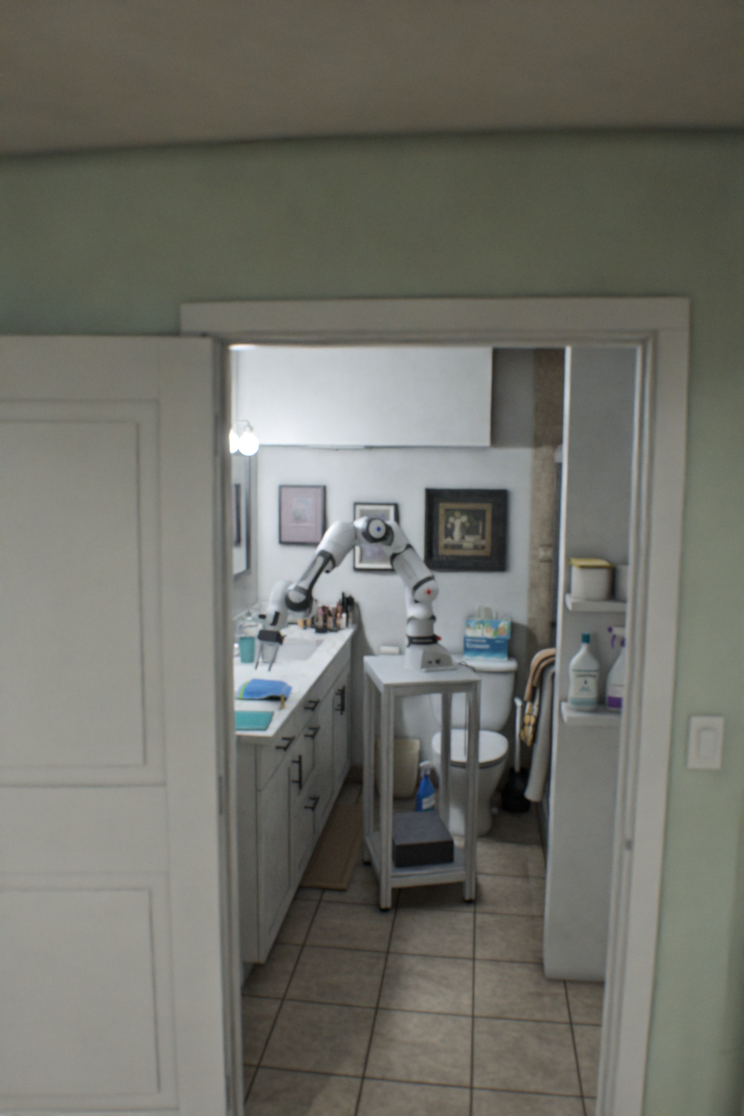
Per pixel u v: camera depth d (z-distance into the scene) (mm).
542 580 4202
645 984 1710
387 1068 2290
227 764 1827
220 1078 1823
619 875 1742
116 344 1634
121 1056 1799
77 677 1700
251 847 2598
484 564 4217
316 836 3502
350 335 1658
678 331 1567
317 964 2794
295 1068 2284
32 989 1764
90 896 1753
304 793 3233
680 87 1365
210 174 1659
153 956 1786
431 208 1613
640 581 1641
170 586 1695
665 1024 1726
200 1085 1821
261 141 1640
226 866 1850
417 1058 2333
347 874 3400
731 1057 1716
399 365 3843
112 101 1448
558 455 3912
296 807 3088
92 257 1708
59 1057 1786
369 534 3052
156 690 1724
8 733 1699
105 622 1693
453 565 4233
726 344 1570
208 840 1760
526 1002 2593
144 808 1740
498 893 3289
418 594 3133
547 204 1584
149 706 1726
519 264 1603
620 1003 1734
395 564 3188
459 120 1531
